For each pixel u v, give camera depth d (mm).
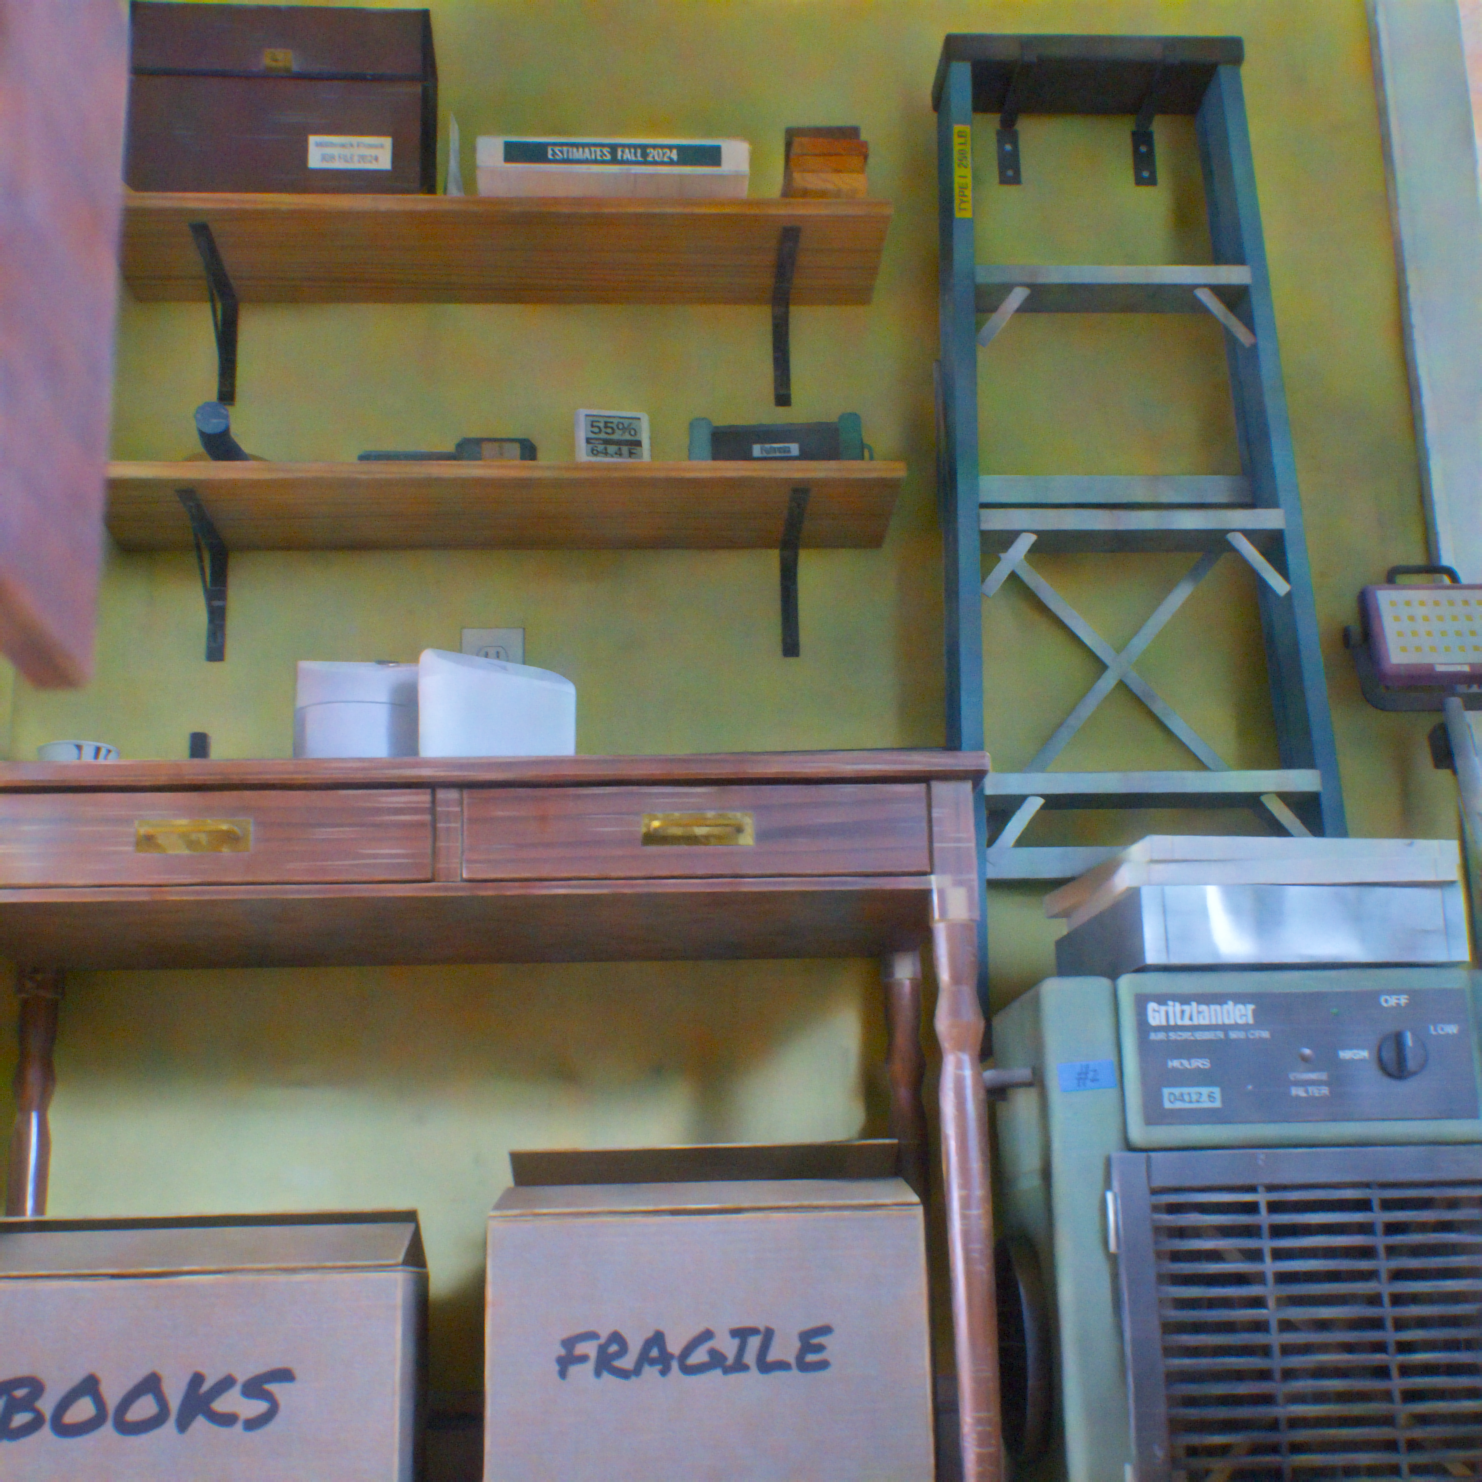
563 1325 1738
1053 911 2063
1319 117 2545
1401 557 2397
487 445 2167
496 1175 2152
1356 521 2405
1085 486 2353
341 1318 1732
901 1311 1747
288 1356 1721
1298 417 2436
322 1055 2174
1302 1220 1748
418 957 2115
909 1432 1722
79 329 650
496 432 2371
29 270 596
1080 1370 1721
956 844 1826
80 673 651
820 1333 1741
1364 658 2273
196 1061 2165
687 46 2519
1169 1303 1744
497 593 2320
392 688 1972
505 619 2312
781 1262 1755
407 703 1977
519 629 2305
